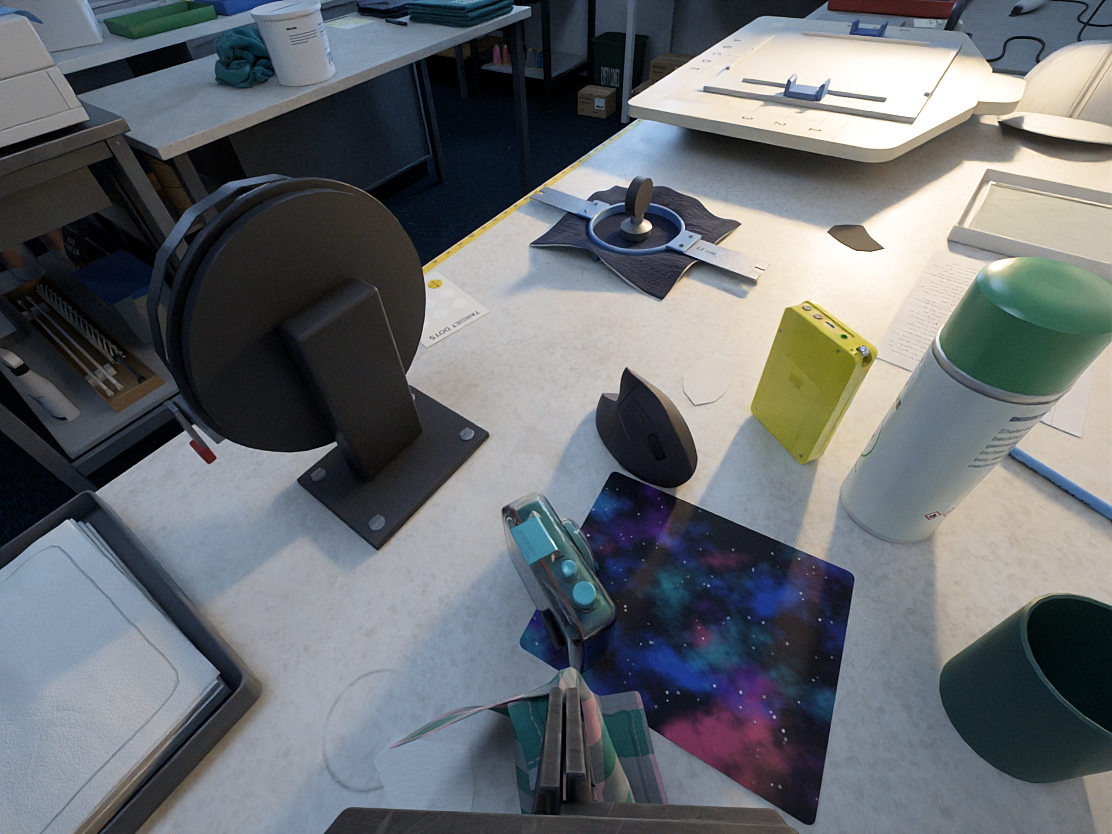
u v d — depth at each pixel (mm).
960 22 1266
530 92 3884
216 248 302
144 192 1318
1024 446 437
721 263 625
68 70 1639
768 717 317
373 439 428
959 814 282
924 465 332
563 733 182
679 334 562
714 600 367
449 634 364
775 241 672
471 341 577
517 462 461
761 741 309
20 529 1539
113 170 1742
